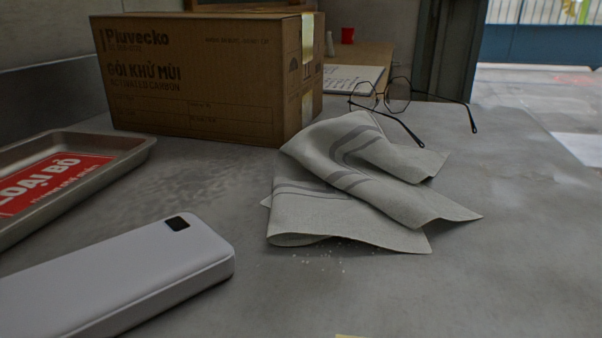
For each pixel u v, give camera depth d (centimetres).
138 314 20.4
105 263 22.3
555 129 318.0
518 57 577.0
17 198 33.7
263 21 39.9
